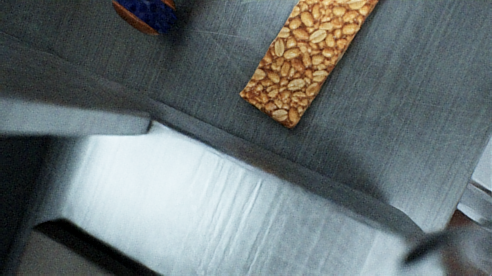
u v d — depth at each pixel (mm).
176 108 235
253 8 222
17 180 149
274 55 203
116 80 248
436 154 193
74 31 258
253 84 206
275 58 203
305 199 128
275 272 131
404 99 198
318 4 197
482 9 188
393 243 120
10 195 149
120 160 149
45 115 90
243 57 223
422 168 195
